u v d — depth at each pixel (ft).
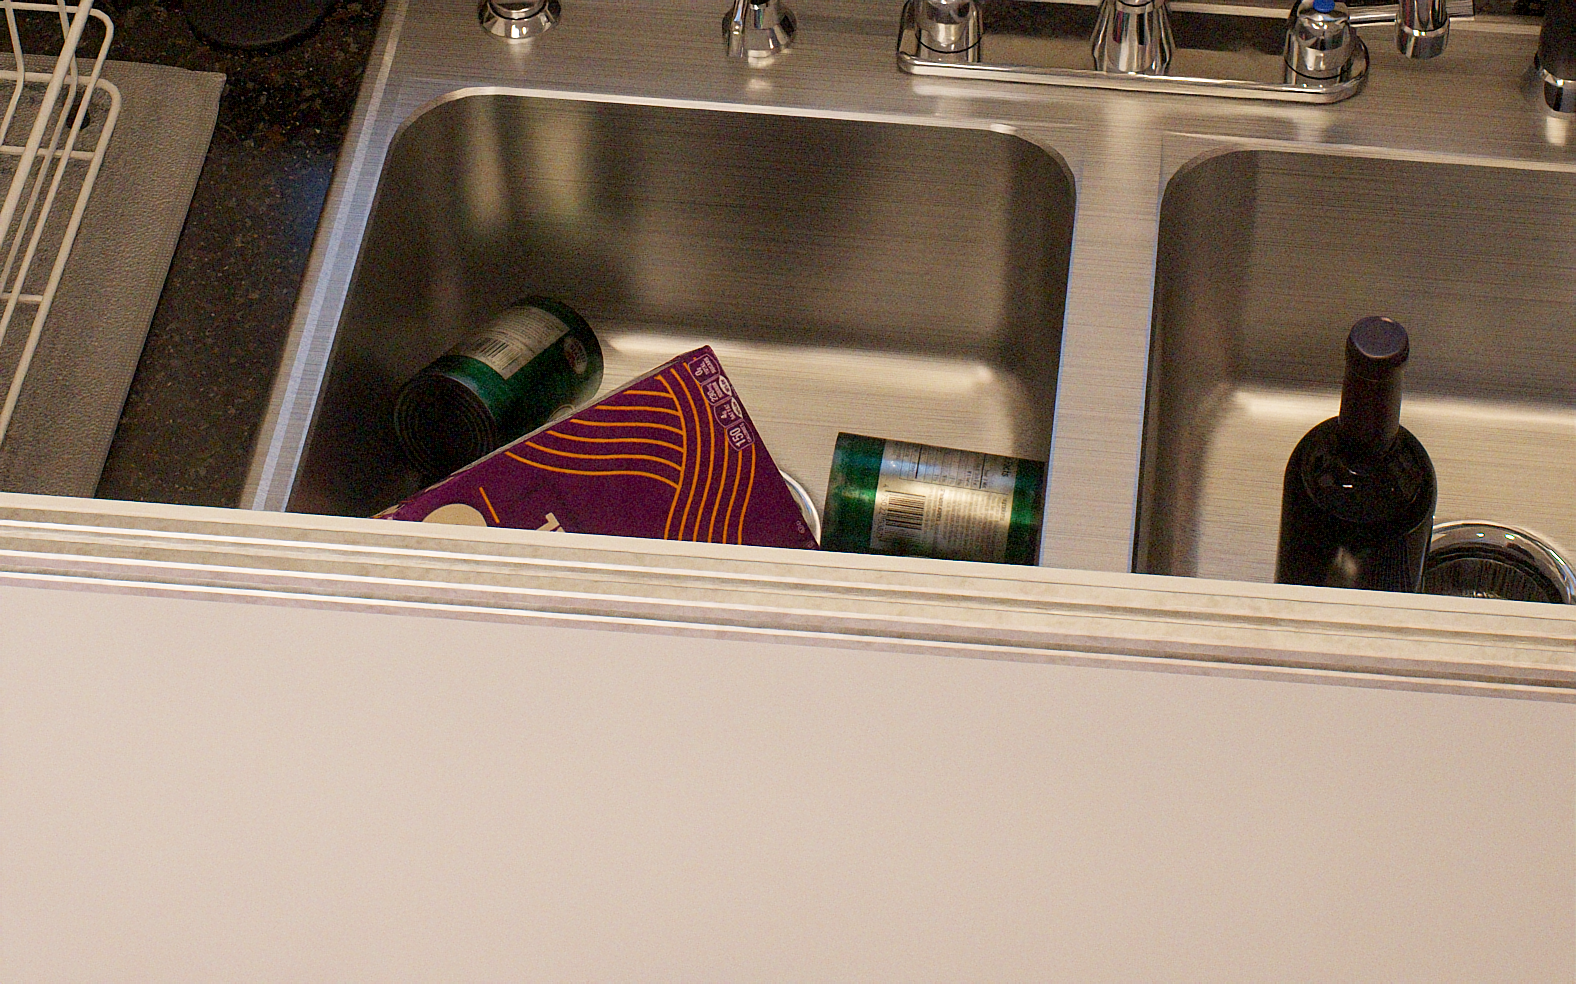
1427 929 4.411
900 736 4.267
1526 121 6.557
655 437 6.444
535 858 4.548
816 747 4.304
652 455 6.434
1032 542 6.291
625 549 4.084
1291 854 4.336
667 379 6.483
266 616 4.257
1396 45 5.859
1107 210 6.455
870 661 4.171
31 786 4.576
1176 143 6.561
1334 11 6.546
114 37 6.892
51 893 4.750
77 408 6.239
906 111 6.647
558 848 4.525
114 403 6.242
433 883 4.618
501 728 4.358
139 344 6.332
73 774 4.545
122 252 6.486
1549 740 4.116
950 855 4.428
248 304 6.407
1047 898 4.467
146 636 4.316
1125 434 6.102
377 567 4.081
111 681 4.391
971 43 6.692
